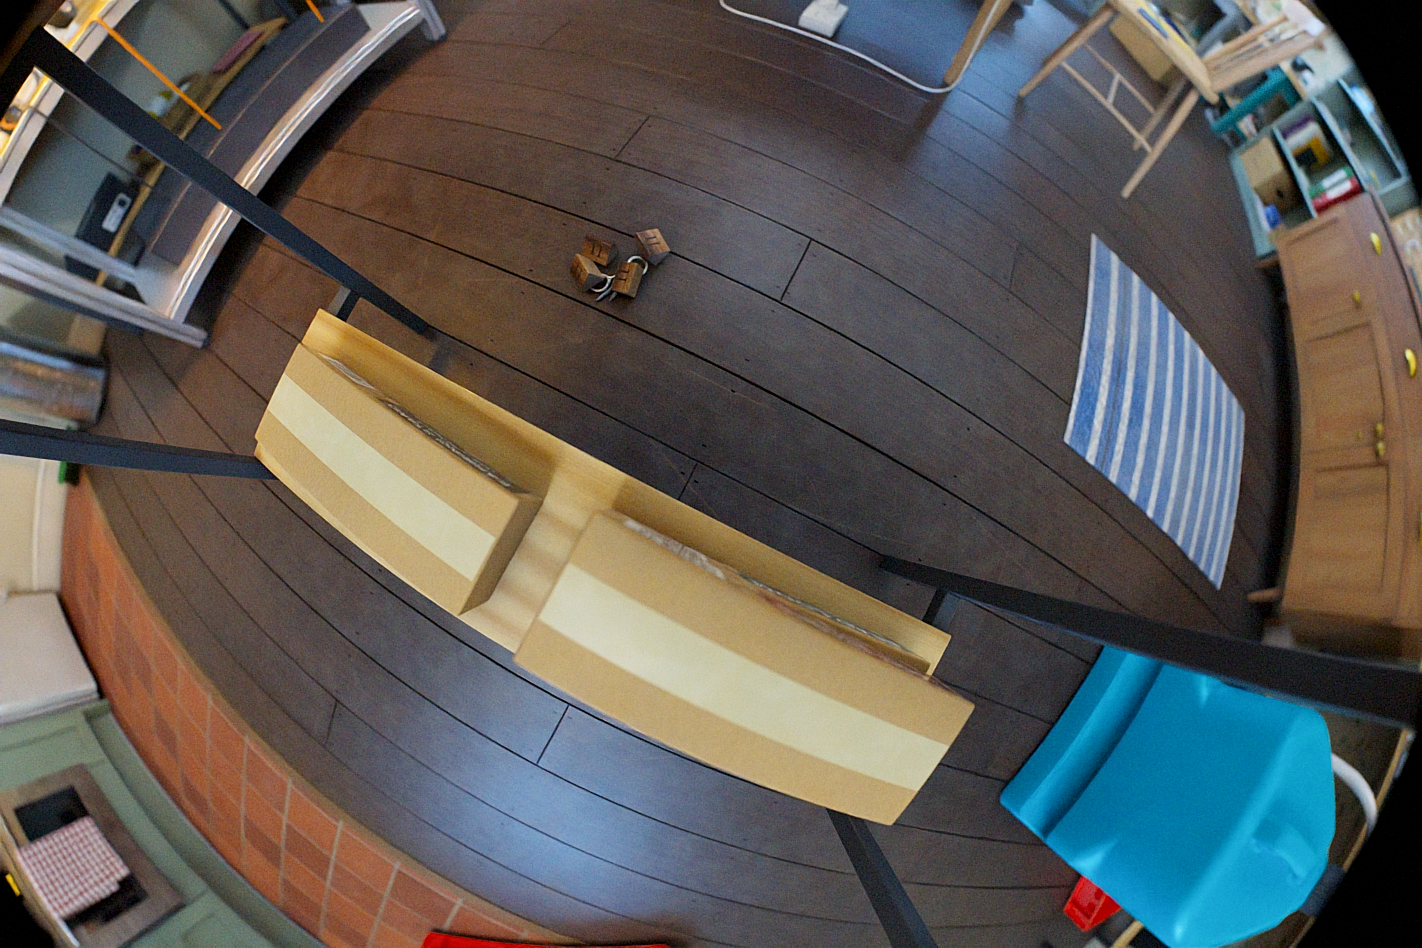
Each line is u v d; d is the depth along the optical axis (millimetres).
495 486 376
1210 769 237
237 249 726
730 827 611
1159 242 707
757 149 716
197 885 391
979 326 682
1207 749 265
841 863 597
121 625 640
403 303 697
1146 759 365
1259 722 197
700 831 611
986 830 592
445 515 373
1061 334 680
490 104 738
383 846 600
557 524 446
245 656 640
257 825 595
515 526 399
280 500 669
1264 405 662
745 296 689
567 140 723
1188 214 722
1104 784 408
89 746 403
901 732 280
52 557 609
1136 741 408
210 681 631
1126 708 492
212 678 633
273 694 633
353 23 563
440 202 716
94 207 413
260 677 636
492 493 375
